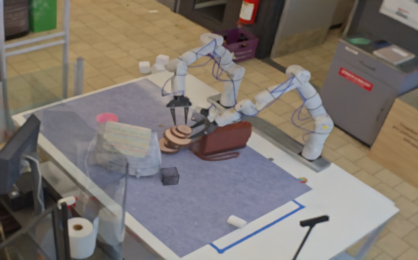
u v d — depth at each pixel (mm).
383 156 4467
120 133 2786
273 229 2759
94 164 3004
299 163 3234
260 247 2646
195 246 2602
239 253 2598
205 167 3101
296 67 2785
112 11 6386
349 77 4513
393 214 2949
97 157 2972
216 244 2630
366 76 4377
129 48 5664
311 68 5787
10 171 2244
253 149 3291
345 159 4535
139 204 2793
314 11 5752
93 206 3441
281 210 2883
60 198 2704
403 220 3983
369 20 4574
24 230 1597
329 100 4780
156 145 2818
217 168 3106
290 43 5857
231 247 2624
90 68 5244
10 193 2563
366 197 3046
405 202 4160
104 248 2473
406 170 4335
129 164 2898
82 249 2392
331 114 4826
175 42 5893
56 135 3171
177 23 6300
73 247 2375
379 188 4270
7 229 2940
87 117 3354
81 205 3434
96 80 5078
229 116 2824
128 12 6409
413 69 4139
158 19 6334
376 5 4456
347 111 4675
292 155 3266
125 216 2711
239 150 3267
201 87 3800
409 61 4250
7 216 2870
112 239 3232
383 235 3828
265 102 2792
